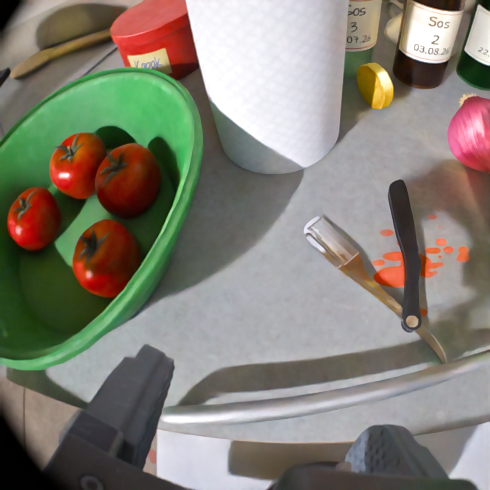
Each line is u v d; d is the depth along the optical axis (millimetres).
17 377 193
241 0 169
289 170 318
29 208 229
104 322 159
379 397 202
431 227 300
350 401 198
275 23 188
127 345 231
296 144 292
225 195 306
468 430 372
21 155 254
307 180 318
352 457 109
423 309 262
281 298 262
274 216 298
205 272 268
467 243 294
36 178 277
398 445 92
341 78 279
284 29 193
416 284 262
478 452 355
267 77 224
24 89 410
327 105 278
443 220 305
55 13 422
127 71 278
